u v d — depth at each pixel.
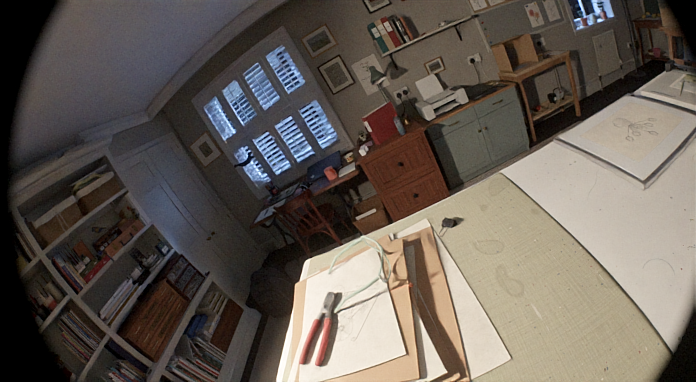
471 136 2.011
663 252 0.185
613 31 1.746
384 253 0.503
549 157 0.545
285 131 2.402
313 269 0.692
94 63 0.767
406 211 2.028
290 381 0.365
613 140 0.406
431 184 1.930
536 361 0.223
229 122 2.333
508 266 0.382
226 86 2.184
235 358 1.512
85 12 0.450
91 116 1.127
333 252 0.722
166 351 1.041
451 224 0.544
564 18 1.792
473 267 0.427
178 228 1.986
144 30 0.928
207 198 2.538
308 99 2.278
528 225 0.427
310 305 0.511
